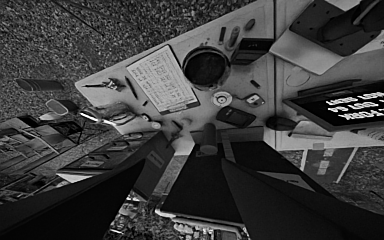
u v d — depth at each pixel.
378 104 0.210
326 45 0.234
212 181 0.244
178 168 2.065
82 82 0.438
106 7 0.820
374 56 0.244
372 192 1.444
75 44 1.035
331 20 0.205
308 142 0.408
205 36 0.279
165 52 0.313
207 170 0.289
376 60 0.248
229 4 0.698
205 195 0.209
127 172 0.056
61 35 1.012
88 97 0.482
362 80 0.273
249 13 0.241
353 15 0.171
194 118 0.441
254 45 0.188
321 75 0.282
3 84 1.551
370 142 0.364
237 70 0.311
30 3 0.898
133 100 0.444
